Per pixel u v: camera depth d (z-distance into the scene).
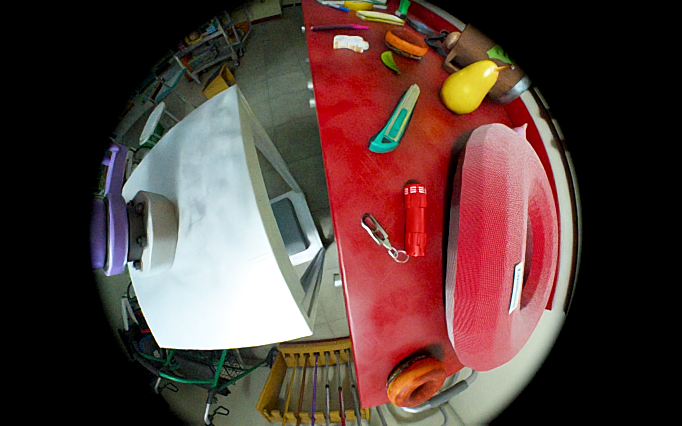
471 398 0.219
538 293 0.076
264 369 0.815
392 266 0.124
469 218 0.083
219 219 0.148
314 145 0.988
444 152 0.130
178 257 0.142
